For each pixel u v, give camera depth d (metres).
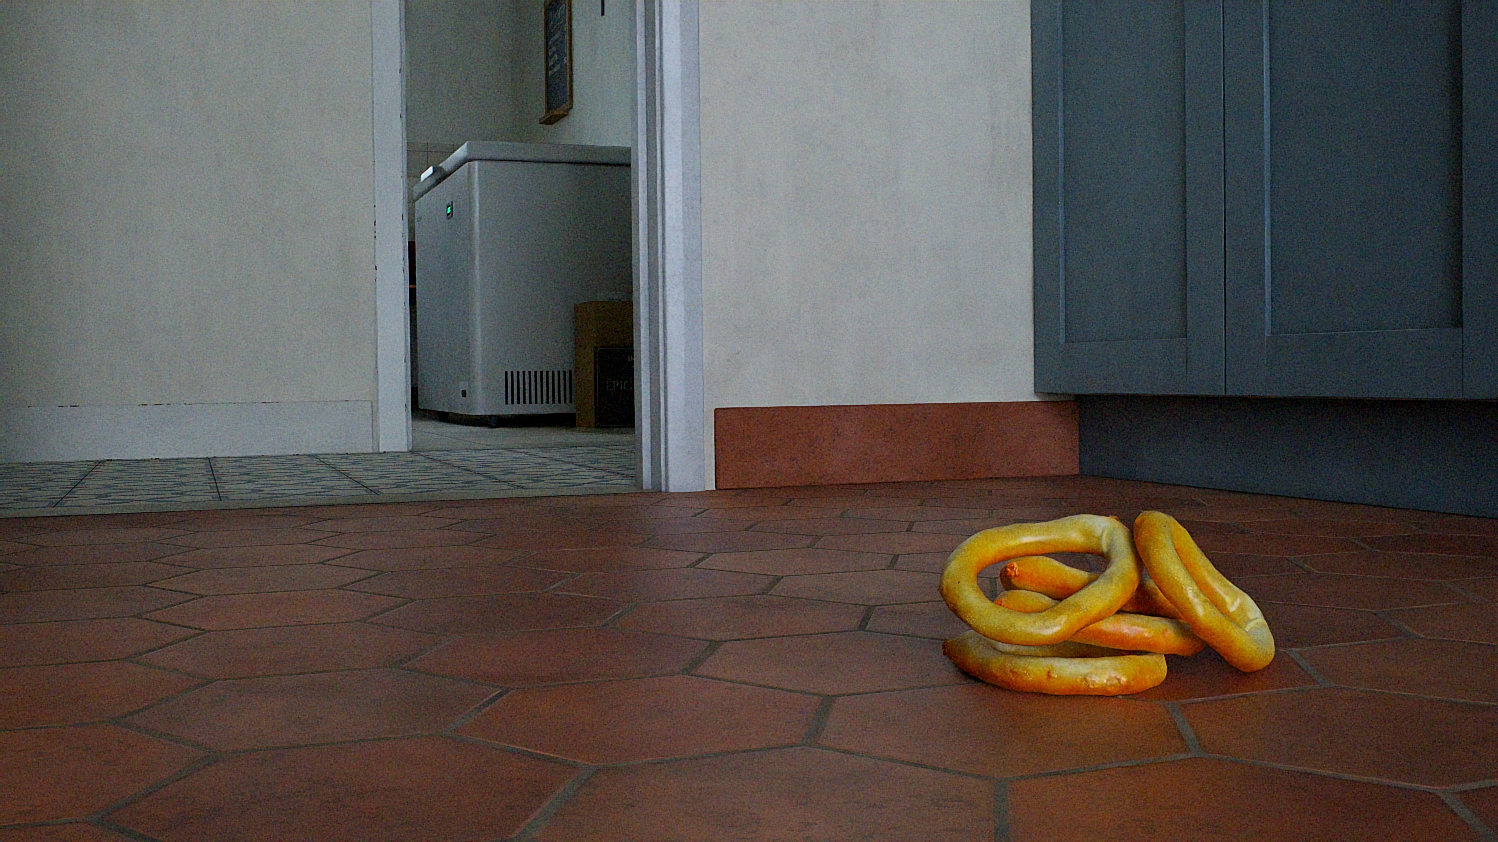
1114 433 2.086
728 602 1.009
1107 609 0.712
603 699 0.712
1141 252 1.914
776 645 0.848
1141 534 0.731
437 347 5.002
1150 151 1.891
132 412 2.893
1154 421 1.998
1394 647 0.812
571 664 0.799
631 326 4.337
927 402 2.094
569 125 5.961
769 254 2.004
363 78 3.042
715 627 0.910
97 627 0.932
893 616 0.942
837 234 2.039
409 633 0.901
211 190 2.944
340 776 0.578
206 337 2.948
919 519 1.555
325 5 3.011
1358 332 1.550
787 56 2.006
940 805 0.530
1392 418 1.600
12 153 2.814
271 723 0.668
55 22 2.834
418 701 0.711
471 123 6.923
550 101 6.212
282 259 2.996
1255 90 1.690
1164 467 1.980
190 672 0.786
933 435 2.086
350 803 0.541
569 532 1.470
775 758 0.599
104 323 2.881
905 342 2.080
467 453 2.998
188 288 2.934
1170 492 1.850
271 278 2.989
